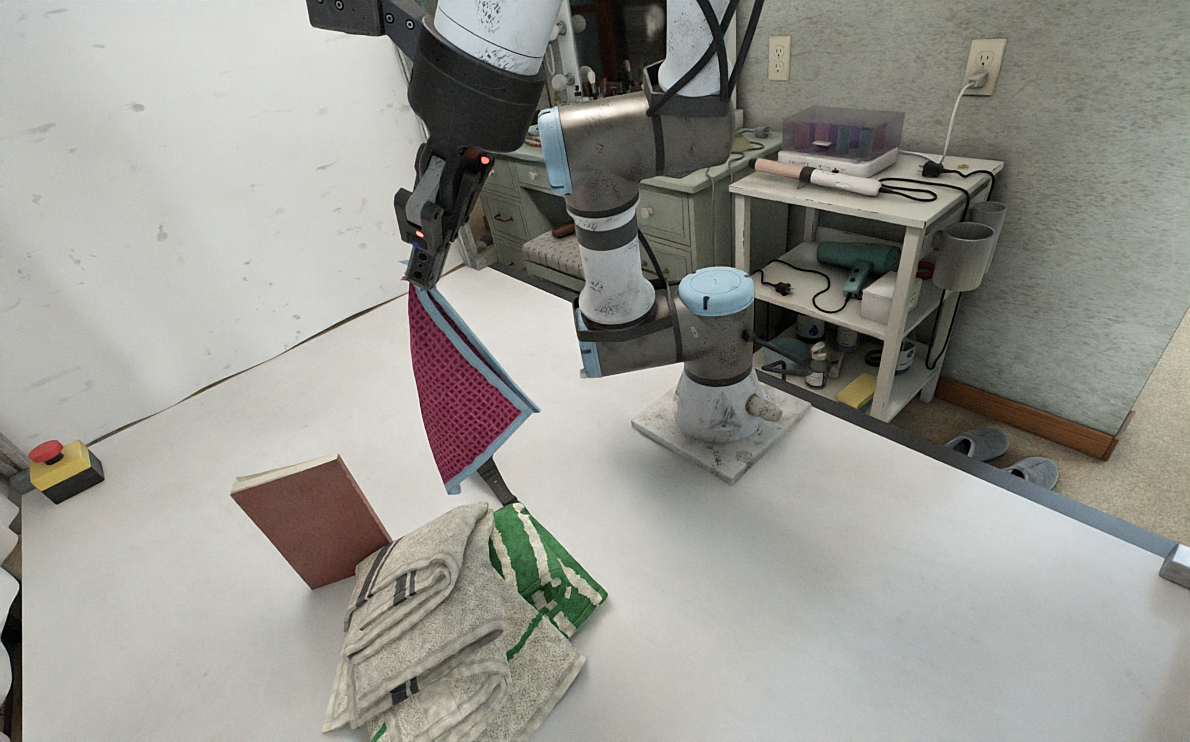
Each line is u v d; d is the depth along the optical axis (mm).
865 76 1464
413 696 524
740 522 656
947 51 1306
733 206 1614
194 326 1044
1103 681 474
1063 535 582
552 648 543
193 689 596
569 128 484
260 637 633
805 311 1498
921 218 1149
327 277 1179
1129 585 533
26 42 782
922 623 534
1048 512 606
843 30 1448
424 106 321
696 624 568
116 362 979
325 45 1014
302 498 594
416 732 501
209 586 703
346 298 1223
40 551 800
